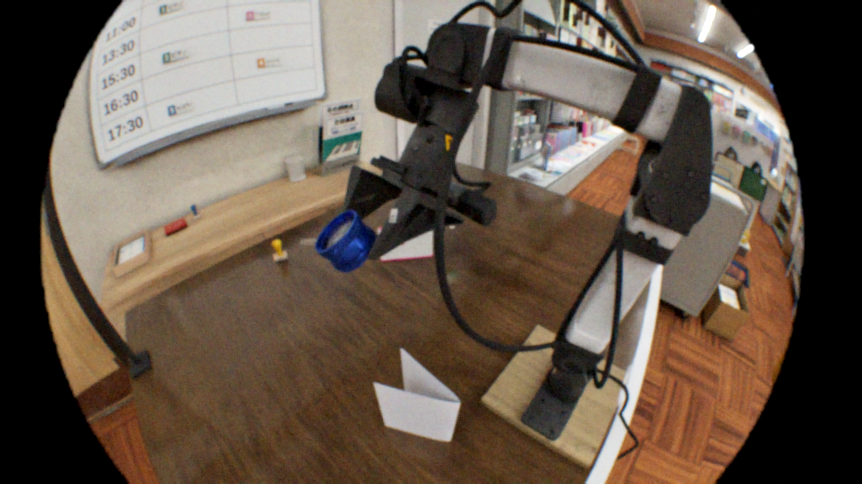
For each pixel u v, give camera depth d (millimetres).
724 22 2216
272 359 490
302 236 855
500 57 225
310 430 382
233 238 858
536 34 1988
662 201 199
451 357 511
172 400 375
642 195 217
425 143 301
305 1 979
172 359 451
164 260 745
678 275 1387
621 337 520
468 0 1728
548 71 222
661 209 202
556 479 309
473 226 904
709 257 1199
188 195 997
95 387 717
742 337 1196
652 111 182
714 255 1170
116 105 608
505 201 1057
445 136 300
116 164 661
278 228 982
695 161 167
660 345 1326
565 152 3175
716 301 1297
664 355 1263
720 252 1134
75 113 438
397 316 597
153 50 632
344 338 545
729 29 2322
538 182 2370
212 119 947
